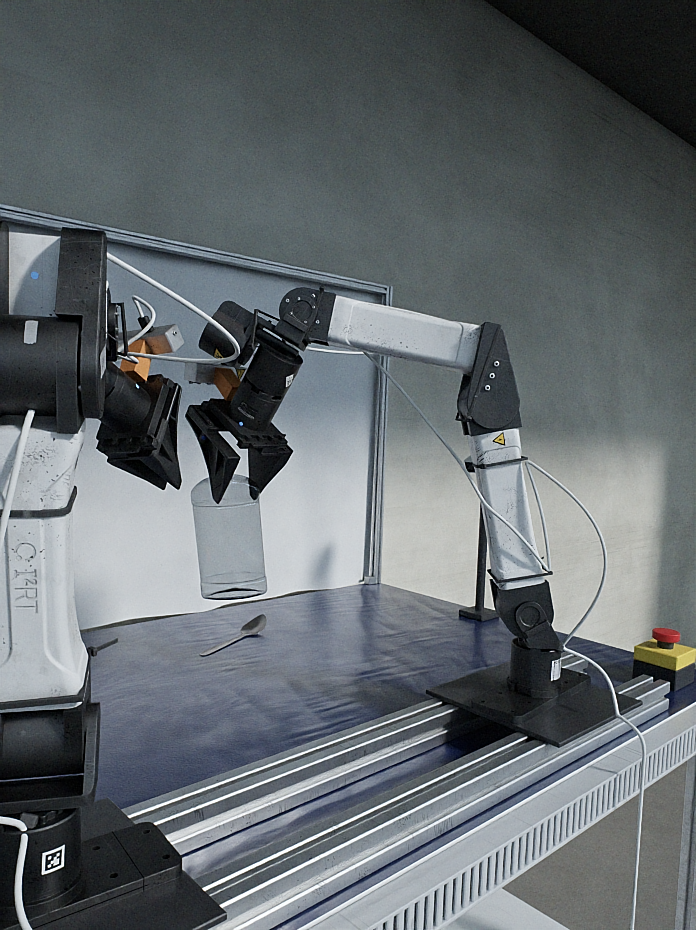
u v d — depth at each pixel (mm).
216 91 1452
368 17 1711
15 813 485
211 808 659
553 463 2435
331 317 865
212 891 543
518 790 772
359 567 1726
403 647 1252
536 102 2201
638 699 949
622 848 2037
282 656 1183
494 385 856
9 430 435
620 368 2703
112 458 812
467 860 656
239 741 871
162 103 1375
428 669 1146
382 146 1776
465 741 893
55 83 1239
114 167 1321
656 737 931
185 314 1374
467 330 864
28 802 487
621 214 2614
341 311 864
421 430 1961
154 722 915
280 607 1483
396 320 873
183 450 1392
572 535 2560
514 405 857
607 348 2623
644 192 2720
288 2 1553
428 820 684
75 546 1263
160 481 866
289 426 1558
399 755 828
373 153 1758
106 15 1289
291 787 731
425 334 873
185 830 650
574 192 2388
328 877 594
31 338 426
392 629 1356
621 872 1927
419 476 1971
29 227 1171
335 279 1569
